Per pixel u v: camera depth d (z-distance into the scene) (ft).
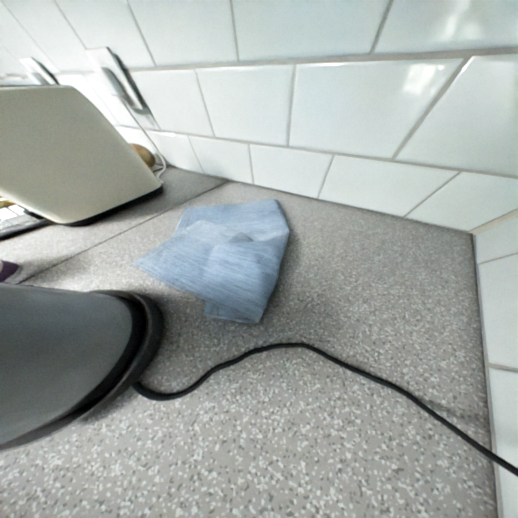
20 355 0.265
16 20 0.973
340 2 0.466
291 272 0.717
